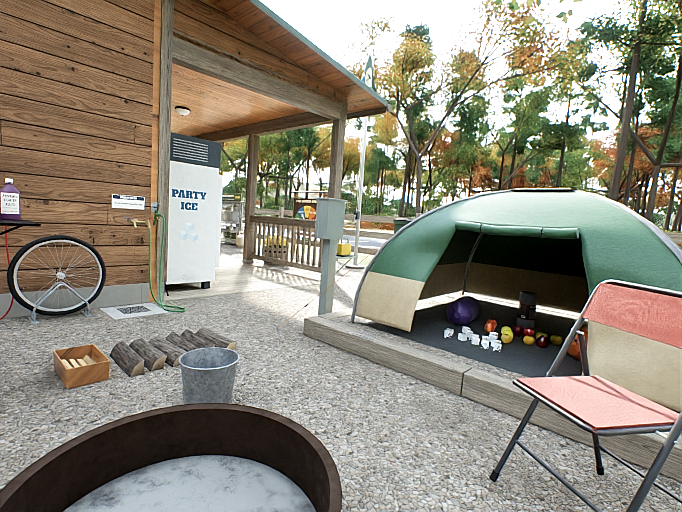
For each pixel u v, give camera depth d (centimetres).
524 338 275.0
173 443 135.6
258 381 213.2
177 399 186.9
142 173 351.3
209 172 433.3
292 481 129.1
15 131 282.4
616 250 201.9
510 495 135.6
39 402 175.2
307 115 581.6
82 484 115.3
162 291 378.7
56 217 307.3
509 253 403.4
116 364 222.5
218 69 393.4
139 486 121.4
